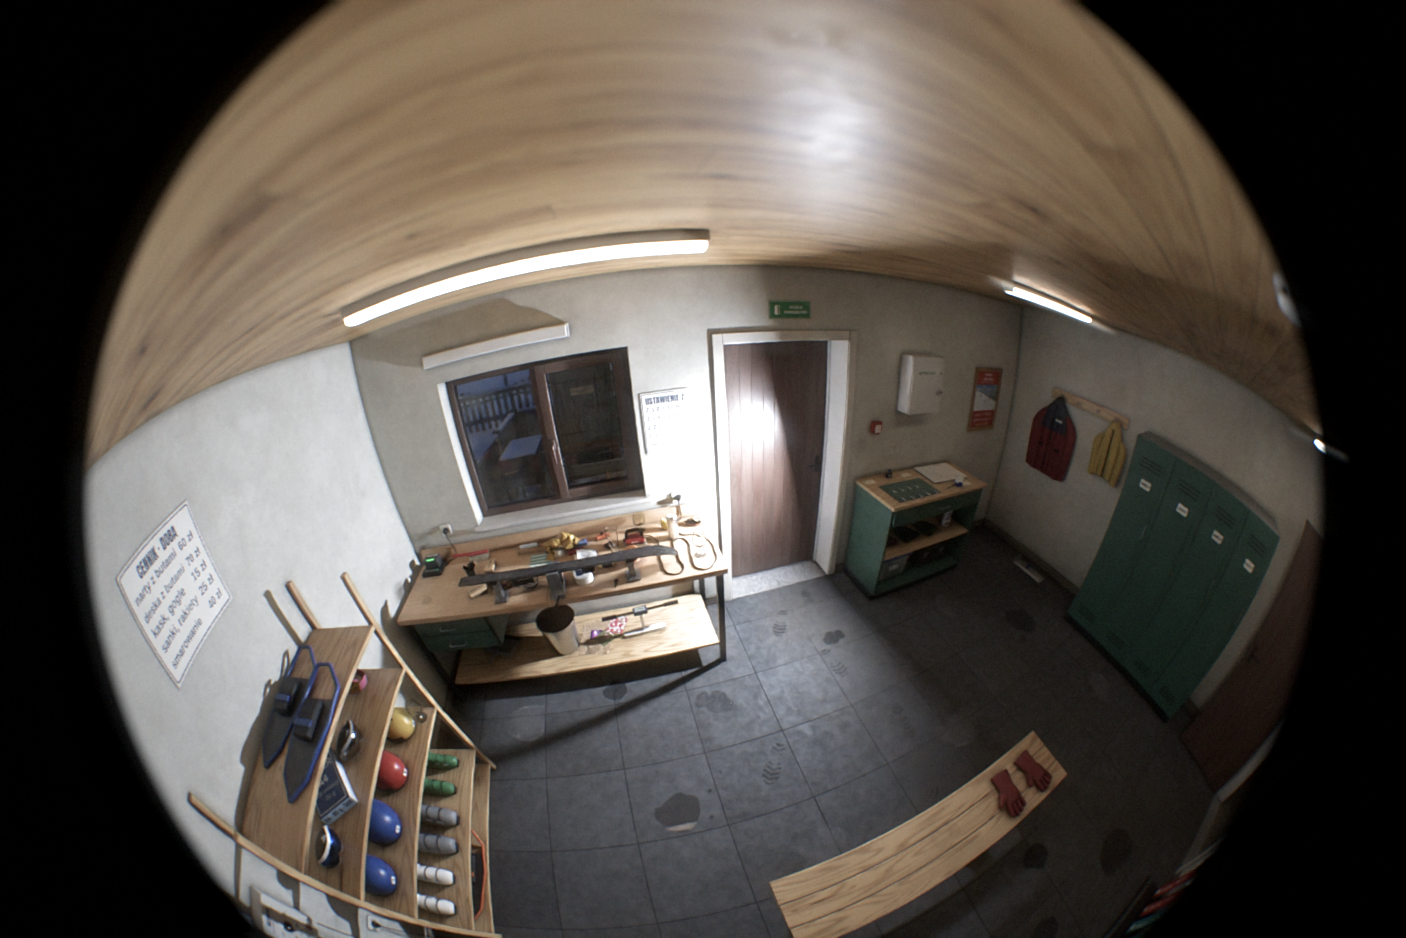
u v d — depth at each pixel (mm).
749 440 2911
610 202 617
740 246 1349
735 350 2571
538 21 91
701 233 994
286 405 1061
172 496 341
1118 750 1142
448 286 870
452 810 1301
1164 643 1235
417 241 512
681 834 1548
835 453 2957
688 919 1089
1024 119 146
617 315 2047
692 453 2561
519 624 2829
